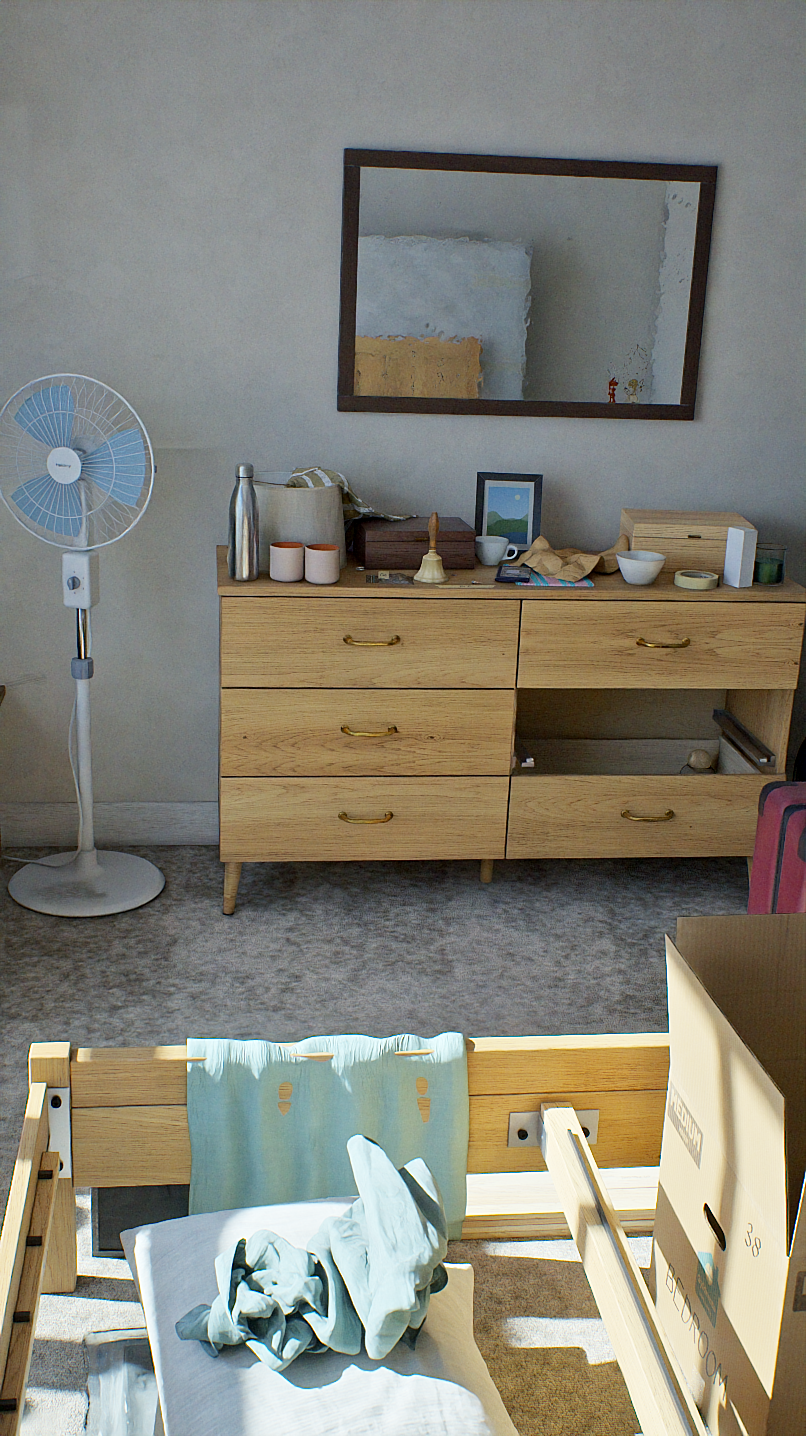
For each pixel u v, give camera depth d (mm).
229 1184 2418
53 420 3575
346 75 3701
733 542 3720
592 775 3787
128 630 4040
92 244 3745
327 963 3587
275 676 3607
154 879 3935
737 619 3704
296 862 4139
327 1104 2418
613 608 3658
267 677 3605
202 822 4209
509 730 3718
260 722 3636
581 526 4105
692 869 4202
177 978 3488
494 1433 1813
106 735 4117
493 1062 2437
